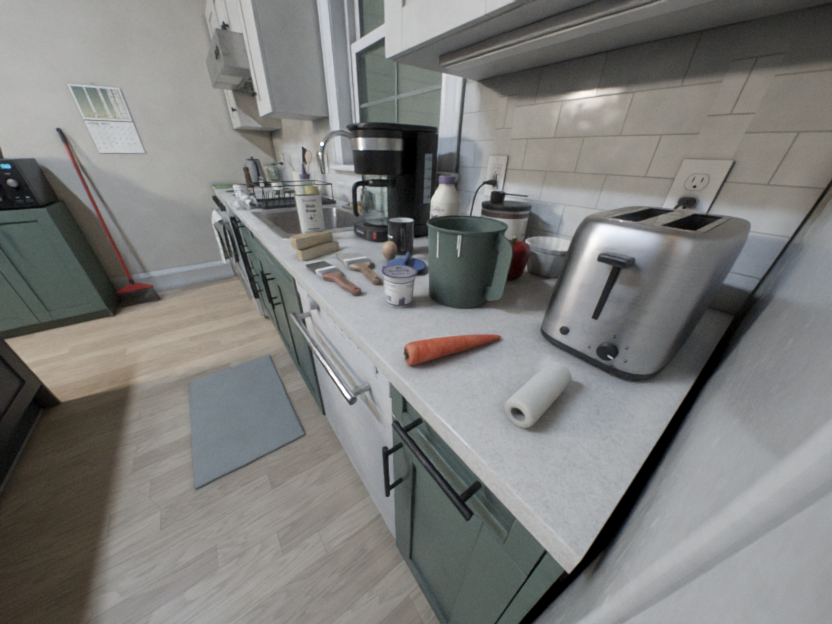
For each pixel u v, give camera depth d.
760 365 0.161
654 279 0.303
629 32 0.477
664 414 0.317
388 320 0.491
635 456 0.271
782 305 0.220
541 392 0.300
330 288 0.605
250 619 0.783
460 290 0.509
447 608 0.641
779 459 0.074
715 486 0.104
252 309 2.369
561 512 0.227
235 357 1.807
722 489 0.096
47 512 1.003
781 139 0.426
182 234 2.591
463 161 0.937
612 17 0.382
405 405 0.482
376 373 0.544
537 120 0.710
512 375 0.371
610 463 0.265
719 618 0.055
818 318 0.118
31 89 1.788
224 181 2.609
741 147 0.461
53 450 1.217
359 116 1.520
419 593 0.839
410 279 0.500
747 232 0.338
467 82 0.845
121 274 2.453
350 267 0.693
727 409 0.166
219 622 0.776
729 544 0.084
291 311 1.181
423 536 0.624
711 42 0.452
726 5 0.381
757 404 0.121
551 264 0.646
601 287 0.347
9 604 0.790
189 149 2.372
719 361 0.405
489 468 0.261
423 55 0.614
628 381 0.364
